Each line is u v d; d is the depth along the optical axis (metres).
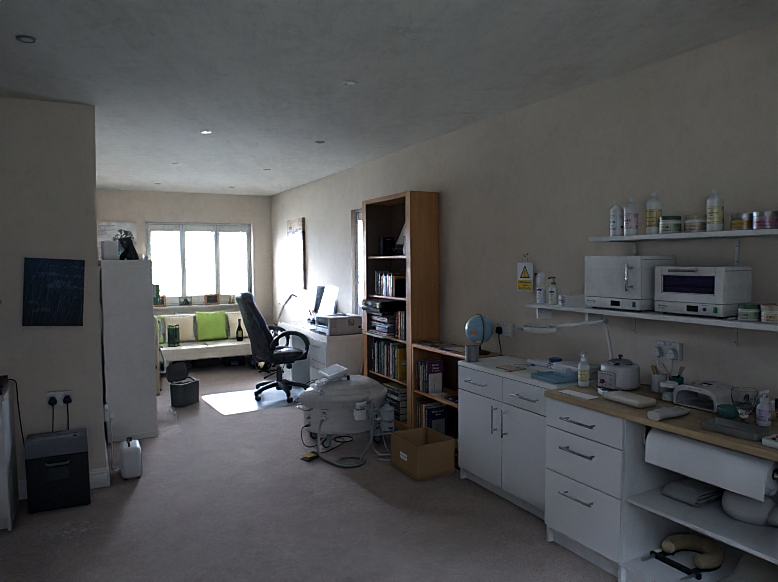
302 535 3.027
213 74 3.048
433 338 4.698
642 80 2.963
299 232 7.607
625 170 3.082
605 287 2.847
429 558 2.779
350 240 6.276
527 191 3.775
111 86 3.211
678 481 2.540
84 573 2.625
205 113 3.857
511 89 3.380
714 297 2.363
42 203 3.475
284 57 2.811
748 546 2.034
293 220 7.807
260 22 2.386
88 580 2.566
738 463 2.032
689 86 2.729
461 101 3.638
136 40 2.546
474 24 2.430
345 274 6.421
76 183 3.561
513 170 3.890
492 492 3.574
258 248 8.782
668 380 2.886
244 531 3.072
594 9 2.273
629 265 2.716
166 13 2.273
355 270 6.283
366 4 2.230
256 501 3.465
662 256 2.739
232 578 2.603
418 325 4.625
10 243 3.401
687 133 2.750
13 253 3.410
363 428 4.470
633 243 3.043
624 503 2.502
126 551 2.841
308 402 4.434
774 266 2.409
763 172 2.436
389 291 4.979
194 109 3.749
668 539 2.569
